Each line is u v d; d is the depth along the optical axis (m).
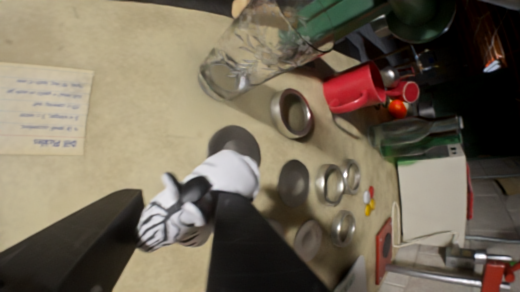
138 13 0.154
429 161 0.538
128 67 0.148
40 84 0.098
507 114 1.353
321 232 0.298
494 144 1.527
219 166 0.105
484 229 0.520
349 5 0.210
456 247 0.445
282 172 0.255
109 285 0.052
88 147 0.123
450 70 6.017
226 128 0.209
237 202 0.089
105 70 0.134
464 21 3.293
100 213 0.064
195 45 0.195
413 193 0.597
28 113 0.092
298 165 0.278
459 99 1.770
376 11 0.192
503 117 1.386
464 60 4.865
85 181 0.119
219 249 0.058
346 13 0.217
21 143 0.088
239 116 0.224
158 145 0.163
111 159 0.135
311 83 0.329
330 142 0.344
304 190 0.281
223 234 0.066
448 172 0.492
